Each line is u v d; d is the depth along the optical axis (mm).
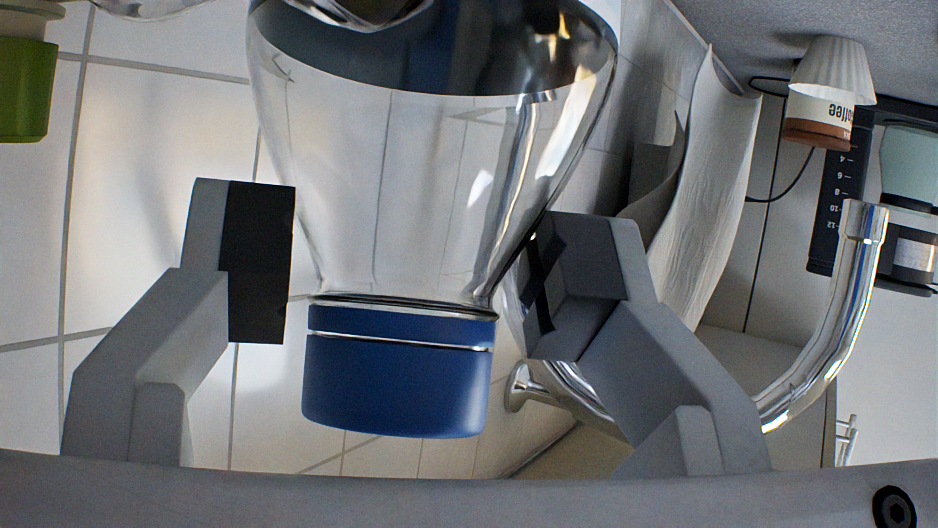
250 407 367
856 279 357
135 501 68
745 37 1006
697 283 825
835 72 844
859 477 91
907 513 88
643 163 845
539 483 82
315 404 111
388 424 106
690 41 1040
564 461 784
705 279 927
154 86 273
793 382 377
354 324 108
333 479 76
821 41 864
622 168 847
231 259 97
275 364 379
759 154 1592
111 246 272
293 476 76
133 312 88
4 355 235
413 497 76
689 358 105
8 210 227
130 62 259
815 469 92
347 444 456
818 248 1245
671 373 105
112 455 77
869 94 842
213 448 348
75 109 243
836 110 1028
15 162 225
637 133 875
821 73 851
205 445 342
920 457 1474
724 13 889
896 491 90
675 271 824
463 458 619
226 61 304
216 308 98
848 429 1193
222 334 105
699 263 825
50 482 67
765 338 1604
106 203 265
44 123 110
